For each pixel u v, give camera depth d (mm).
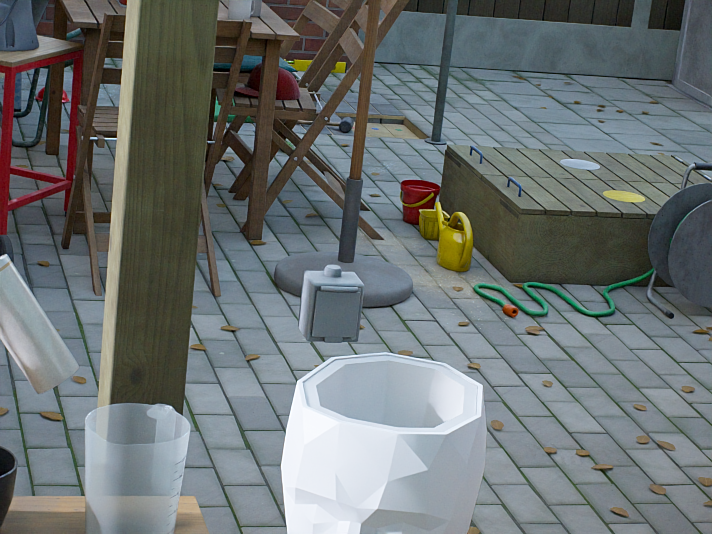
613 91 9677
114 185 2369
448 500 3378
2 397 4715
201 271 5932
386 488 3317
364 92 5731
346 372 3637
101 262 5894
